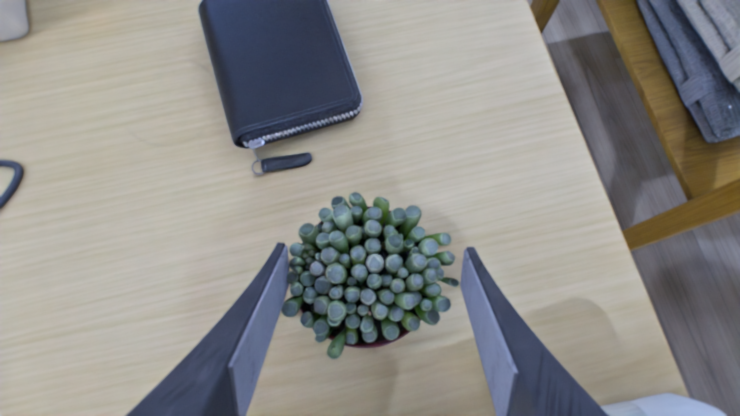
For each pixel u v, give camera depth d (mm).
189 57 293
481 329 161
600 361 245
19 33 289
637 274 258
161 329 246
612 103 1147
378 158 275
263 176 271
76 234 260
